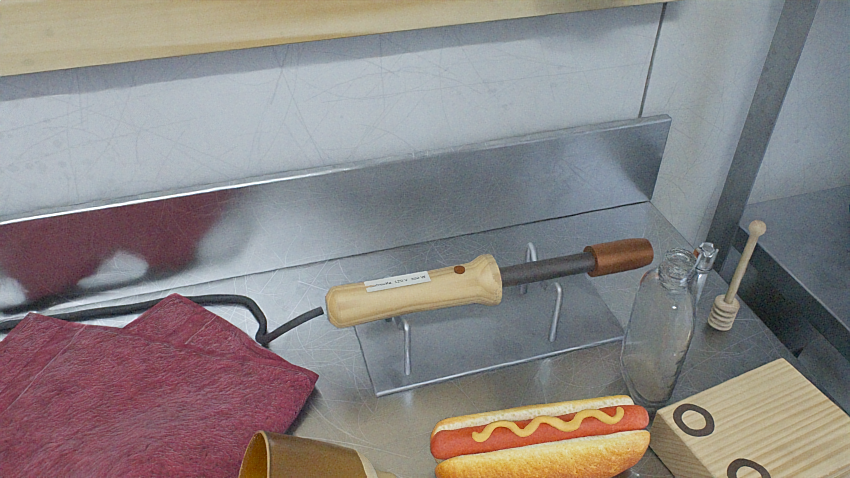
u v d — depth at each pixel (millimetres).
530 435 464
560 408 483
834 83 741
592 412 470
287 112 579
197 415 501
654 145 701
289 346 584
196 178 591
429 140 636
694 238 829
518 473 454
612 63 643
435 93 608
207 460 466
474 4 546
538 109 650
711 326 604
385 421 526
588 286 638
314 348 583
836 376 732
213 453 471
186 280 635
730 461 458
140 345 564
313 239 648
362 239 665
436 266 664
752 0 645
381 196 641
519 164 665
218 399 518
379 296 528
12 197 554
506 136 659
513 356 572
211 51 509
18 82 503
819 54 710
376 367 562
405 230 674
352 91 584
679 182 764
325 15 517
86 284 606
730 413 488
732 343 590
